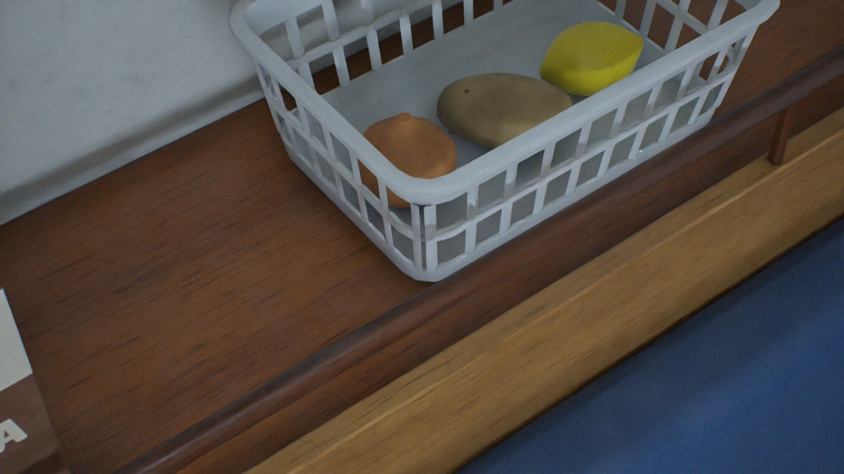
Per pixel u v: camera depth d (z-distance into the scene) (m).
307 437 0.853
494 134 1.009
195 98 1.040
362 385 0.901
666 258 0.978
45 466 0.767
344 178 1.020
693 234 0.981
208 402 0.892
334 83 1.095
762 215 1.037
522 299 0.949
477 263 0.843
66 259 0.973
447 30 1.139
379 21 1.041
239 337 0.927
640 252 0.953
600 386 1.015
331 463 0.858
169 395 0.895
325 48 1.022
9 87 0.924
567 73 1.049
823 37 1.133
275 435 0.875
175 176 1.027
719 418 0.993
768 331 1.036
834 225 1.128
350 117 1.064
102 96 0.981
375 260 0.972
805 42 1.129
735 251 1.047
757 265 1.091
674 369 1.016
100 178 1.026
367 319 0.937
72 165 1.004
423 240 0.902
